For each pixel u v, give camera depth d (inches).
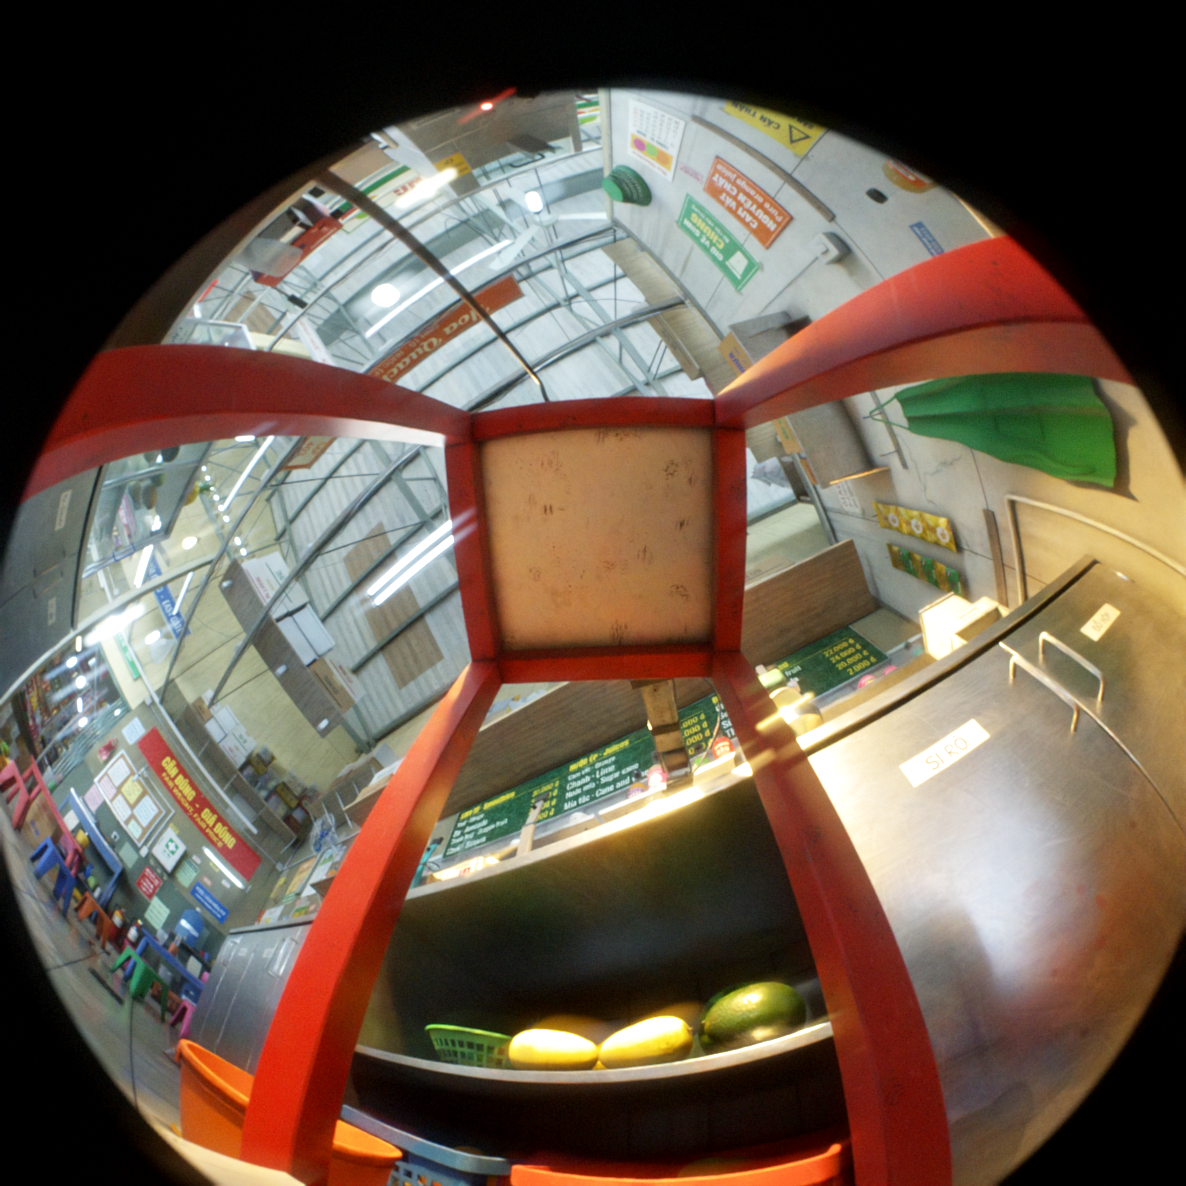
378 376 64.34
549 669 18.88
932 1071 3.04
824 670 61.97
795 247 19.29
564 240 42.79
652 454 15.23
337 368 5.10
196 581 138.12
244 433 4.09
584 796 71.36
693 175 14.58
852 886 7.24
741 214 18.76
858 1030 4.55
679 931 30.38
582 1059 16.01
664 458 15.30
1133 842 4.15
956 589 37.66
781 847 9.90
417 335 55.57
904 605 57.14
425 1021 28.06
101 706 111.14
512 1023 36.85
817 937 7.10
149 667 101.78
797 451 47.05
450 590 189.53
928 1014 7.50
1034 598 16.08
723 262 32.20
